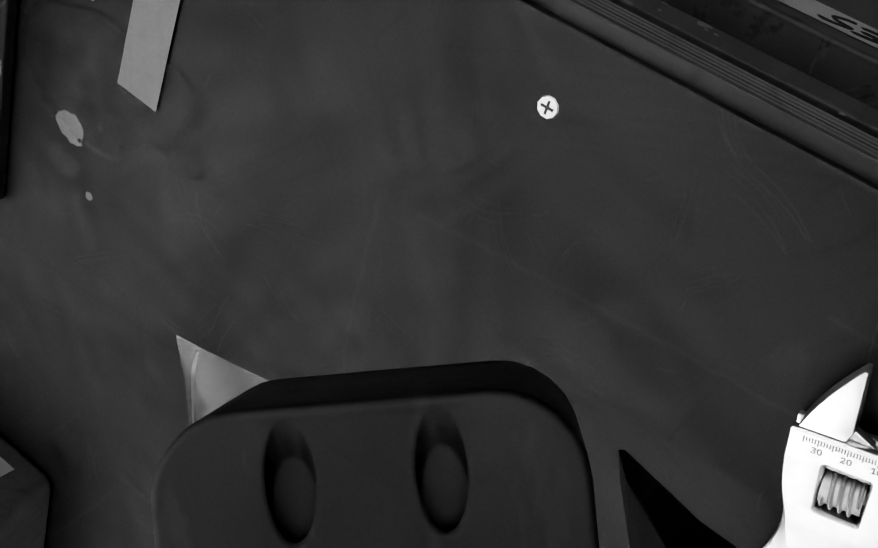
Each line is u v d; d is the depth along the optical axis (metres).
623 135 0.345
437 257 0.404
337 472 0.113
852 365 0.329
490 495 0.112
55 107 0.499
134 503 0.578
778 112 0.319
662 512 0.230
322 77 0.405
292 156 0.427
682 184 0.339
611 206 0.356
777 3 0.417
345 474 0.113
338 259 0.433
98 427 0.571
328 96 0.407
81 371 0.562
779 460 0.354
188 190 0.468
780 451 0.353
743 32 0.418
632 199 0.351
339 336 0.448
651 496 0.237
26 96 0.508
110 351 0.542
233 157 0.446
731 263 0.339
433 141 0.387
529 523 0.111
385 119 0.395
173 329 0.507
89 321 0.543
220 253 0.471
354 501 0.113
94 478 0.591
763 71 0.348
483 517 0.112
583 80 0.346
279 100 0.421
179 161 0.465
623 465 0.253
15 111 0.517
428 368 0.135
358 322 0.439
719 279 0.343
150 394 0.535
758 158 0.323
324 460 0.113
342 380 0.131
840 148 0.313
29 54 0.496
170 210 0.479
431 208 0.398
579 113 0.351
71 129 0.498
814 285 0.327
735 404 0.356
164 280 0.498
